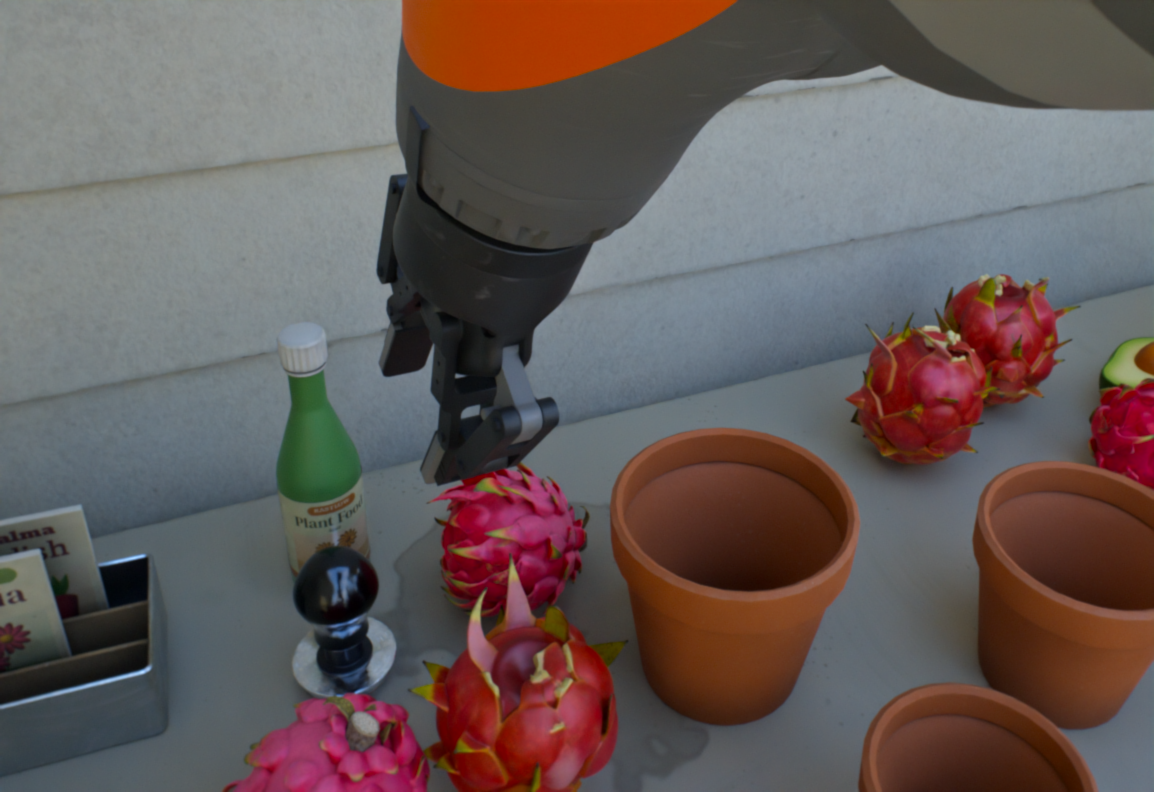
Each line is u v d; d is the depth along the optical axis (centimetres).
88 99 69.4
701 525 75.0
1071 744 57.1
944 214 104.8
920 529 85.2
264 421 85.3
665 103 32.2
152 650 65.7
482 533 71.7
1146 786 66.8
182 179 74.5
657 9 28.9
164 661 69.8
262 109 74.0
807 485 72.1
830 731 69.2
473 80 32.4
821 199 97.9
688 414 96.3
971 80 17.1
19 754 63.8
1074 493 74.5
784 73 34.0
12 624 65.1
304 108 75.1
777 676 67.1
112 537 80.9
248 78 72.8
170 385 81.0
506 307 41.8
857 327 107.3
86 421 79.5
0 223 71.0
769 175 94.5
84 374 77.2
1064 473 73.8
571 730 57.6
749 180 93.8
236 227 77.4
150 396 80.7
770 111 91.8
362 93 76.4
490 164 34.8
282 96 74.2
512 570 63.0
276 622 74.8
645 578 63.0
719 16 29.3
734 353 102.2
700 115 33.8
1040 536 75.1
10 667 66.5
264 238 78.5
